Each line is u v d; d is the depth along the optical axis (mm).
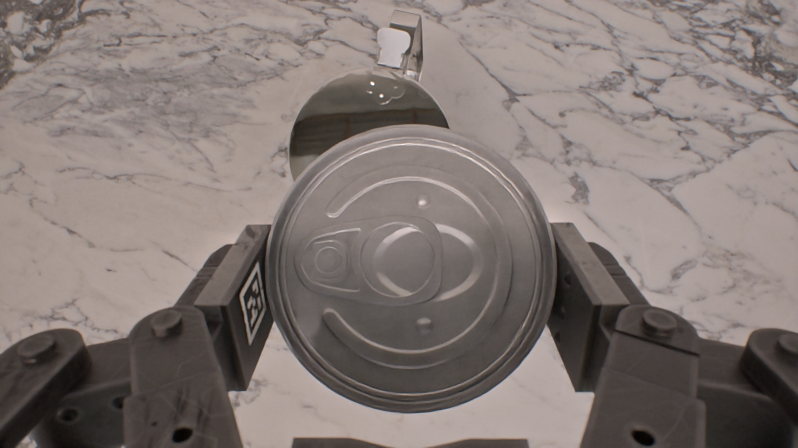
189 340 78
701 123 470
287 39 498
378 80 310
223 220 522
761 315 480
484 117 487
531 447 513
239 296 95
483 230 113
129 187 528
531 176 488
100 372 79
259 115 508
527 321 108
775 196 469
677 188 477
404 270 113
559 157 484
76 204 535
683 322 80
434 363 106
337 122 314
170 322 80
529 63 479
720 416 76
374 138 119
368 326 110
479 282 111
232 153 514
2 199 543
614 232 486
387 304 110
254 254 105
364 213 116
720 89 465
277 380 532
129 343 78
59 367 73
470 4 479
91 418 78
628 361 72
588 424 56
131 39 513
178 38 508
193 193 522
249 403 538
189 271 530
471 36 482
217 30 504
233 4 500
